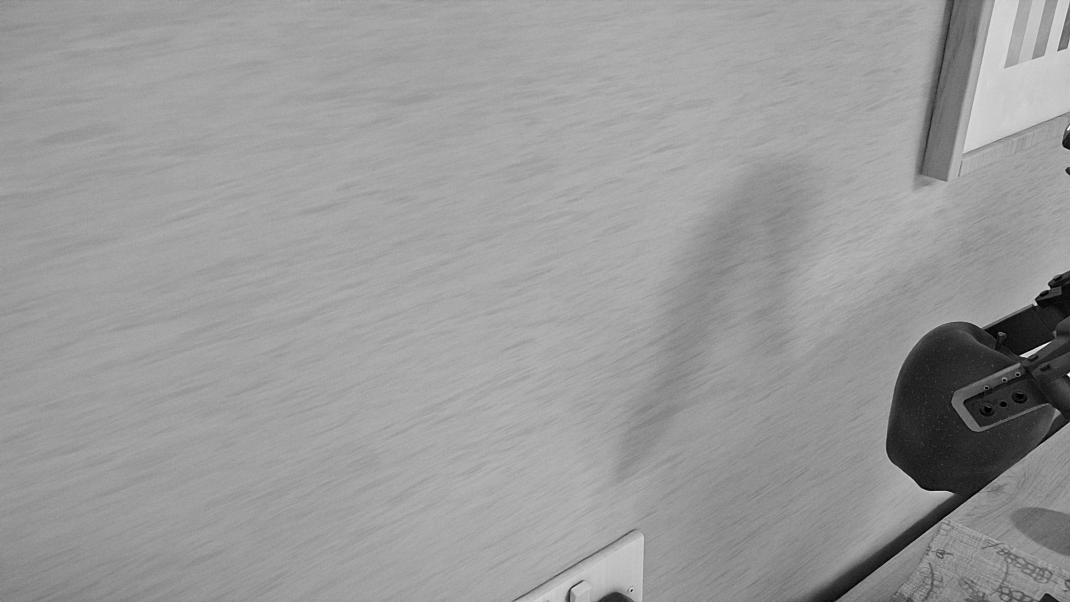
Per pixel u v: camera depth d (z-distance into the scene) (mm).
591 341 471
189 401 342
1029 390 396
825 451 688
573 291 448
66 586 341
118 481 337
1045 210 766
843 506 748
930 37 555
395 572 448
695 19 427
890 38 530
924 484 463
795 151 516
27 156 276
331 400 383
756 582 703
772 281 553
